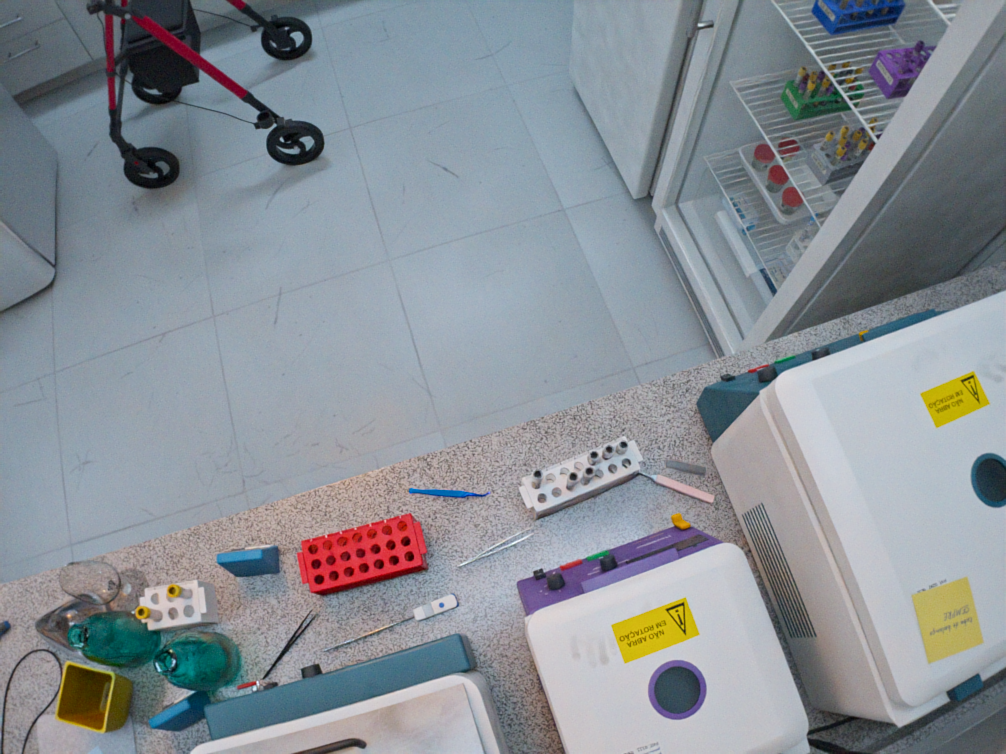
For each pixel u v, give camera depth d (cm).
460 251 219.7
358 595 95.8
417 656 81.1
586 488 94.9
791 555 81.8
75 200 233.6
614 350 206.2
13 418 202.8
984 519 67.3
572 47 224.3
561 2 261.8
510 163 231.9
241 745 70.5
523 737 88.5
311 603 95.5
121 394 204.9
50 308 217.1
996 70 79.8
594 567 86.5
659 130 188.2
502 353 206.6
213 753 70.1
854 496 68.9
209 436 199.3
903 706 65.5
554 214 223.9
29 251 202.8
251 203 229.1
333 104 244.3
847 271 135.4
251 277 218.4
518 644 93.0
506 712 89.7
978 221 133.7
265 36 239.6
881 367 73.7
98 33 236.8
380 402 202.0
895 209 113.7
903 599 64.9
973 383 72.8
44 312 216.6
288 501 100.9
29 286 211.0
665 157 183.3
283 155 228.5
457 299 213.5
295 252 221.3
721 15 131.4
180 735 88.6
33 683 90.8
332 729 71.0
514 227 222.4
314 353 208.1
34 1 211.8
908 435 70.9
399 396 202.5
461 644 81.6
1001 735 69.3
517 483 101.2
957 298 110.7
